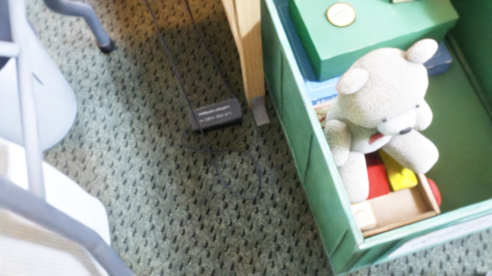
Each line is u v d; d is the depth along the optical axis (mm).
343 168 726
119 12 1018
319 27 816
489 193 826
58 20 1016
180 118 915
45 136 863
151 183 866
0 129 777
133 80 952
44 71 783
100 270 700
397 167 801
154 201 853
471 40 880
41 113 810
